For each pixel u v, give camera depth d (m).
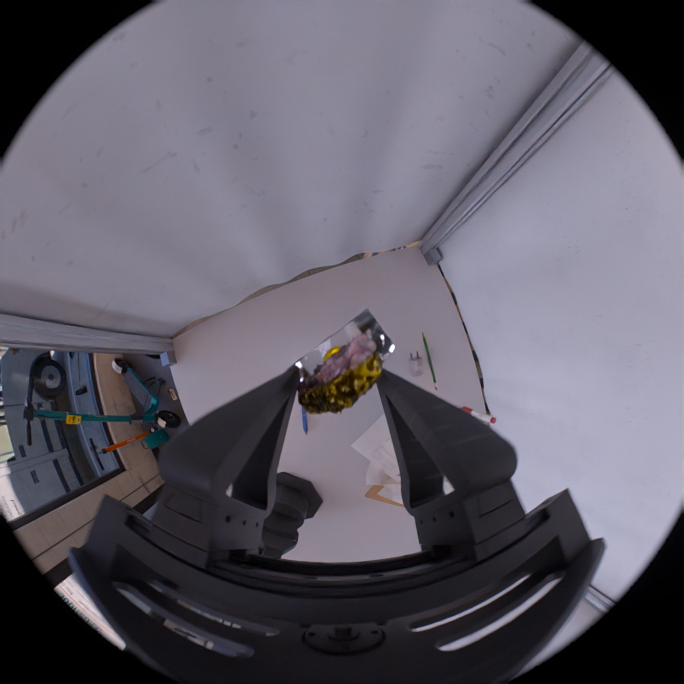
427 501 0.052
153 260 0.167
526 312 0.274
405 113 0.112
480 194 0.231
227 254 0.269
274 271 0.392
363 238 0.416
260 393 0.066
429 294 0.496
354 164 0.181
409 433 0.071
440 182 0.245
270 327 0.453
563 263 0.159
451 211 0.323
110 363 0.886
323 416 0.441
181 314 0.363
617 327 0.082
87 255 0.077
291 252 0.358
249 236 0.248
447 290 0.504
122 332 0.245
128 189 0.070
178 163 0.087
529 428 0.311
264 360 0.443
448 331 0.490
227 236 0.229
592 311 0.126
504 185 0.199
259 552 0.943
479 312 0.420
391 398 0.079
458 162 0.193
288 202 0.223
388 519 0.415
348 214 0.292
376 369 0.077
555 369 0.228
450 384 0.475
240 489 0.053
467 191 0.253
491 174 0.184
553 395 0.233
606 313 0.100
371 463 0.434
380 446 0.441
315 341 0.458
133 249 0.128
